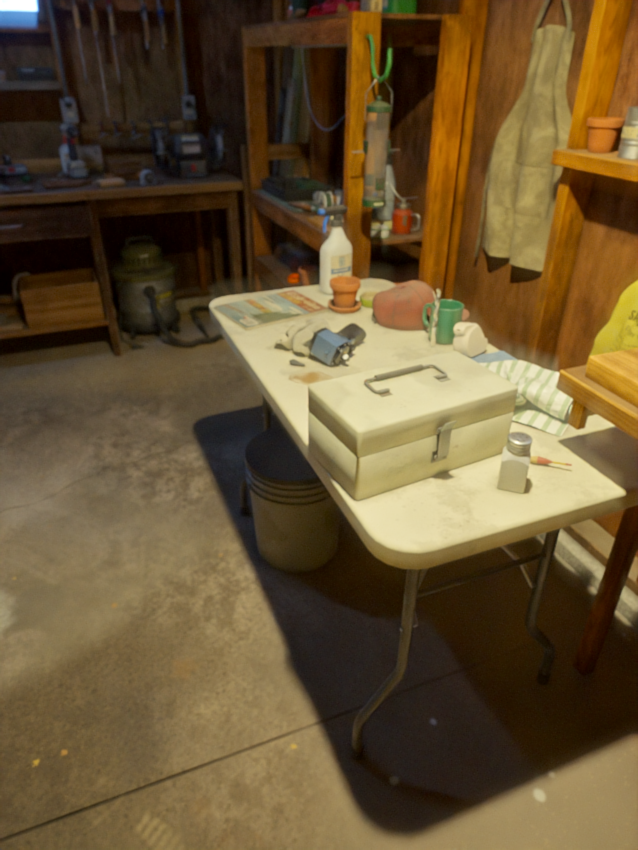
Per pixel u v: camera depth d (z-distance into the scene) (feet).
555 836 4.134
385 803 4.311
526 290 6.772
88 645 5.452
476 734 4.755
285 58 10.890
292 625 5.657
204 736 4.729
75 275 10.614
